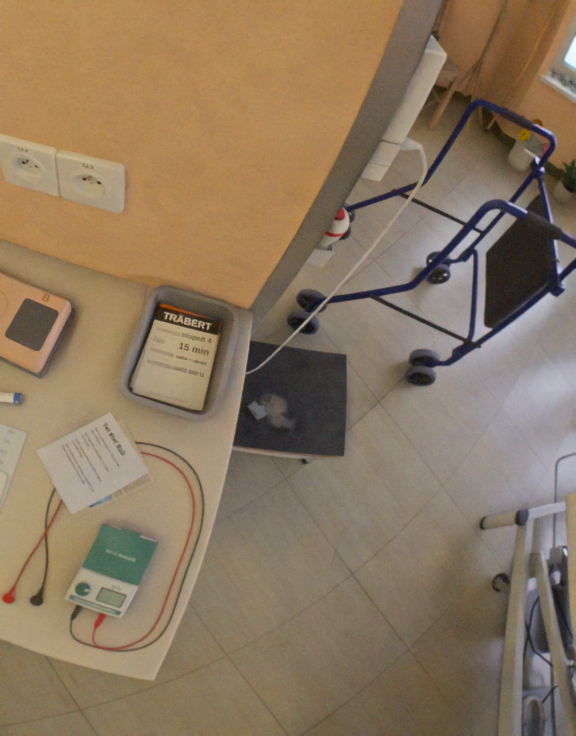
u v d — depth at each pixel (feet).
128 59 1.138
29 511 1.067
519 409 2.571
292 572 1.965
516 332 3.454
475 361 3.346
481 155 6.401
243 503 2.675
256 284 1.628
